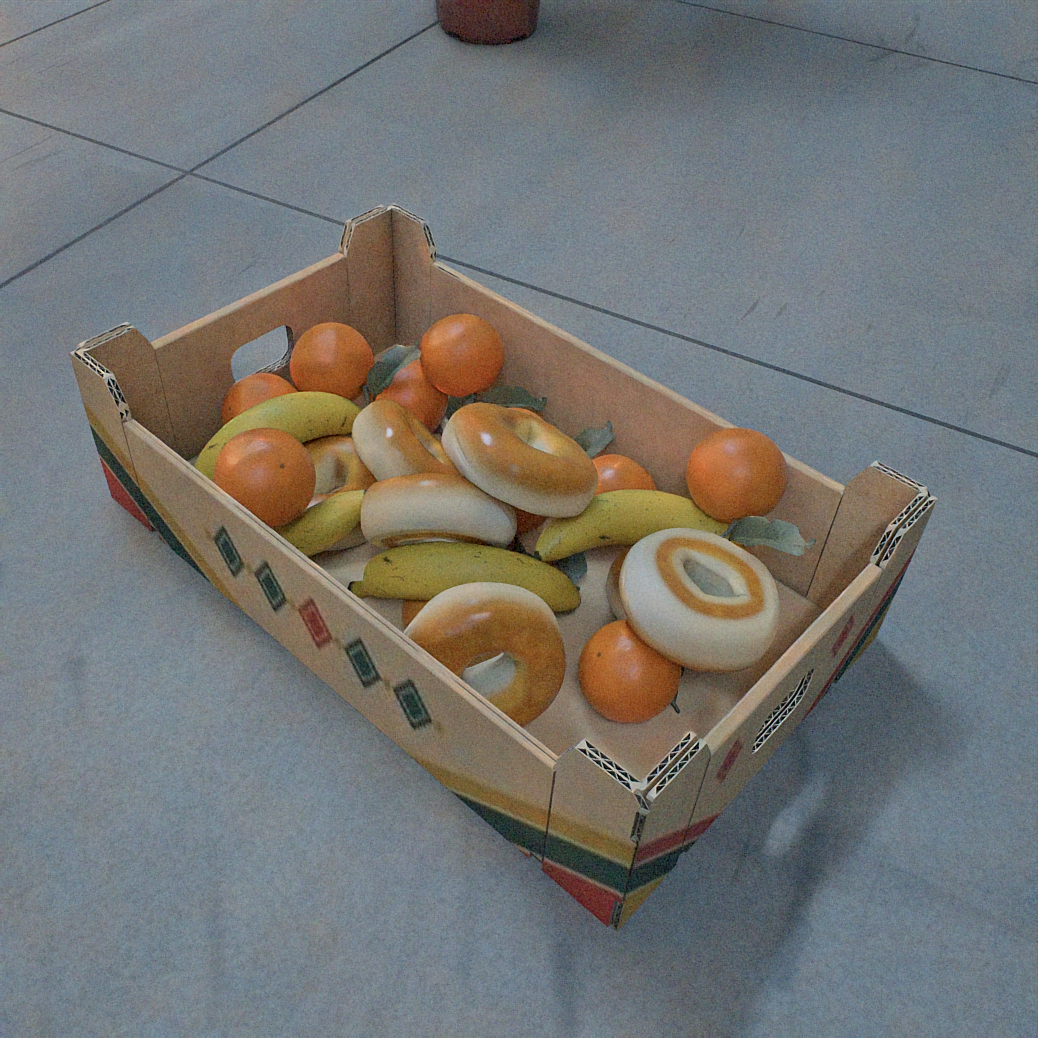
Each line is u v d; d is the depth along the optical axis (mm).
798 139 1328
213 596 768
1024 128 1378
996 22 1641
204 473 791
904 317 1059
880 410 953
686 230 1160
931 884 635
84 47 1431
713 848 646
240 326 832
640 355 996
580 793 548
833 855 646
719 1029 572
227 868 624
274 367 888
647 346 1006
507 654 646
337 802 657
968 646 766
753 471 693
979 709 727
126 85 1355
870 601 676
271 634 742
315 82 1385
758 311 1056
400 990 579
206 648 735
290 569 660
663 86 1422
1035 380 995
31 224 1112
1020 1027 579
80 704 699
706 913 617
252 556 693
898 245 1157
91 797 652
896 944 609
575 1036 566
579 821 565
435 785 668
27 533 804
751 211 1196
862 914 620
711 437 715
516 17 1470
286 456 693
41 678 712
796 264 1121
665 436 802
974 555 830
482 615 628
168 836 636
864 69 1491
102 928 596
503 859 635
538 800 586
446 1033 564
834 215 1197
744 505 701
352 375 839
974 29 1616
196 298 1030
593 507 720
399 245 908
